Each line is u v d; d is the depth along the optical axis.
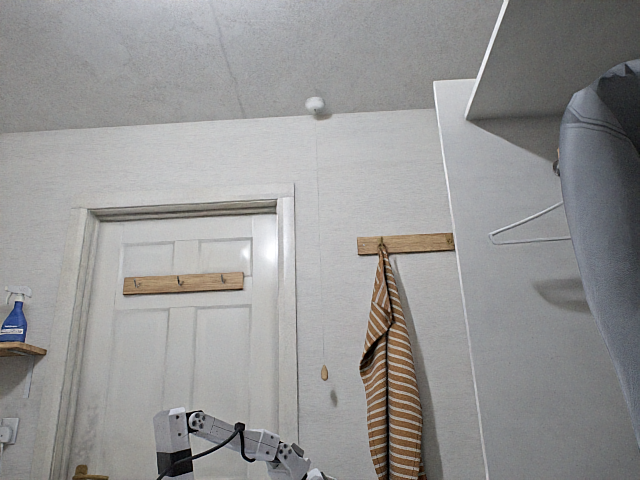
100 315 1.995
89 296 2.013
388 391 1.672
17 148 2.195
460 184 1.135
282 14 1.666
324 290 1.908
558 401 0.962
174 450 0.607
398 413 1.613
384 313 1.766
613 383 0.969
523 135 1.173
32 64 1.836
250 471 1.769
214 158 2.134
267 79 1.964
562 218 1.095
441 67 1.935
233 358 1.916
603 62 1.022
